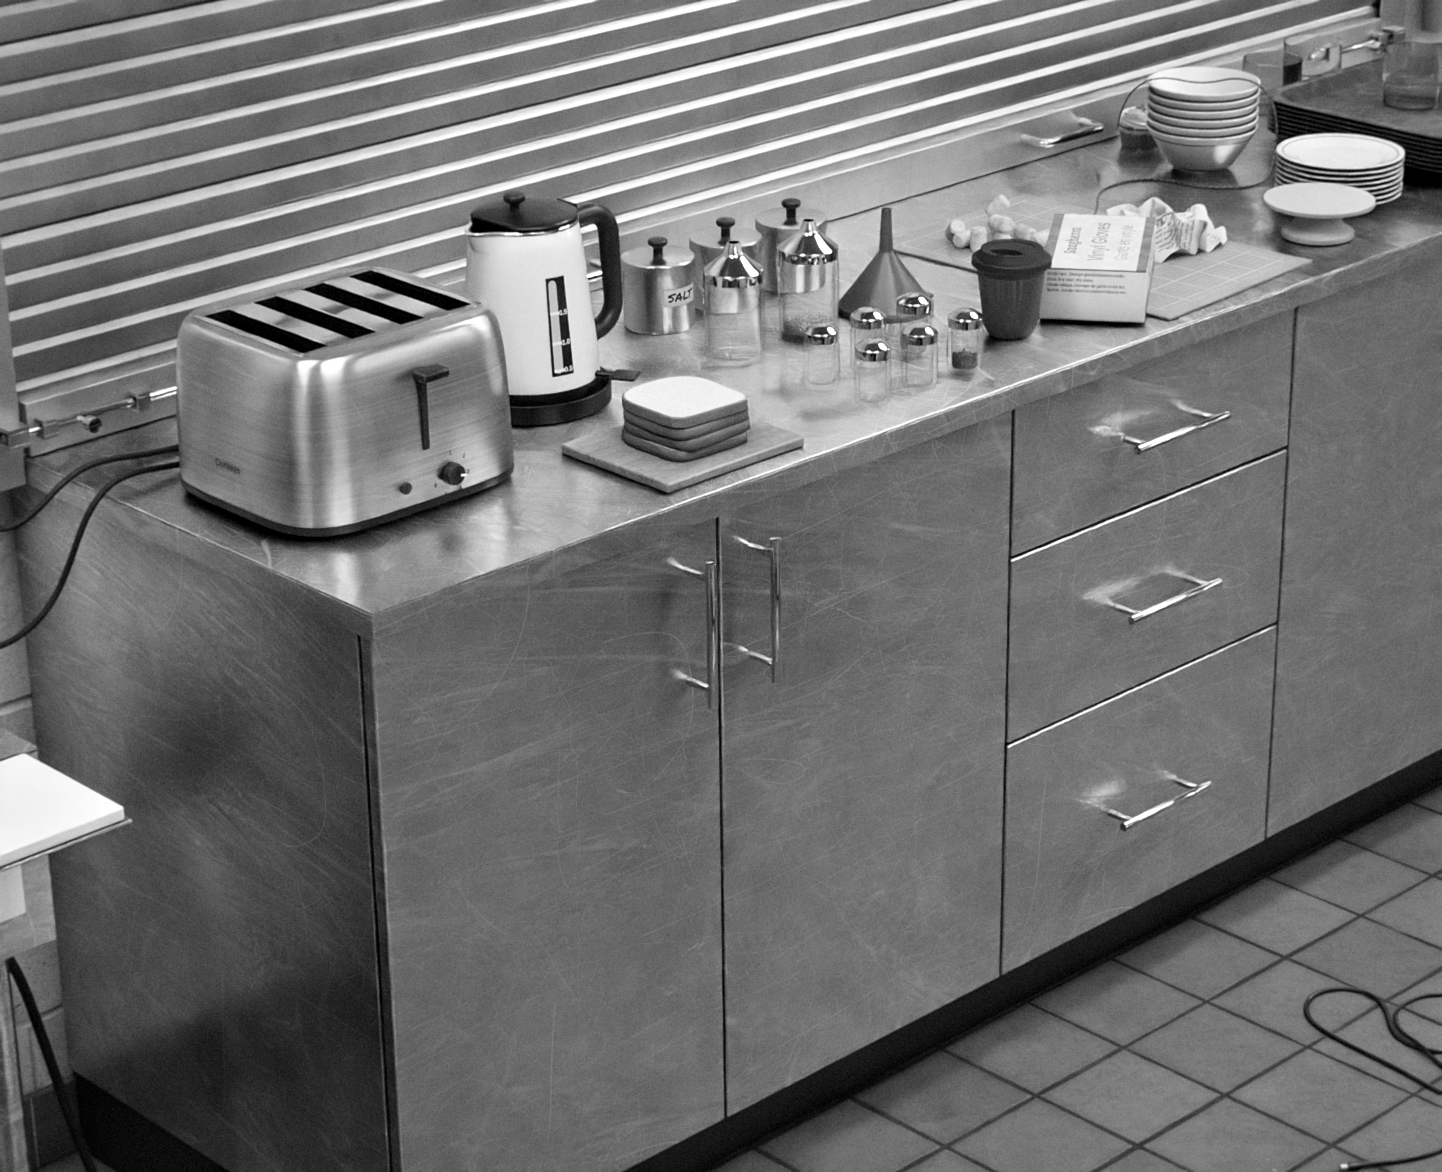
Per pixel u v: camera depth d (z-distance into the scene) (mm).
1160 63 4872
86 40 3614
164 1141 3932
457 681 3430
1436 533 4630
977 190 4588
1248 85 4654
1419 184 4595
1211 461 4223
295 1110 3694
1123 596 4174
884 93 4485
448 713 3434
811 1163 4043
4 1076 3236
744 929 3852
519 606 3461
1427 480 4577
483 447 3557
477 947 3558
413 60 3930
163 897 3768
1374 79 4906
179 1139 3905
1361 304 4352
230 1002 3728
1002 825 4136
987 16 4583
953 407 3818
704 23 4234
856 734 3892
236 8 3737
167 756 3674
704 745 3717
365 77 3891
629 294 4044
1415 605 4645
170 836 3719
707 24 4238
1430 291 4454
